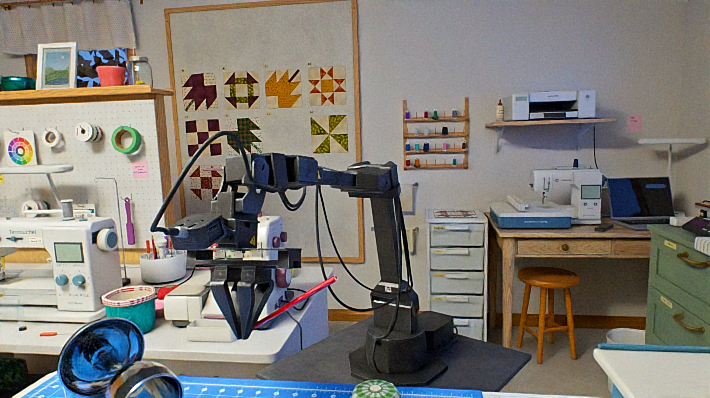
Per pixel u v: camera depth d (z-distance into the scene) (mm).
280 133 3064
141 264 1699
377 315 1013
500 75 2843
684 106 2685
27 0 3211
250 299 563
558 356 2621
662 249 1837
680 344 1727
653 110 2749
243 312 573
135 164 1901
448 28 2846
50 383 666
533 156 2884
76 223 1362
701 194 2527
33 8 3171
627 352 518
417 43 2885
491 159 2922
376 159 3025
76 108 1904
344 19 2900
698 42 2543
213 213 531
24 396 633
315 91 2990
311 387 634
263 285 604
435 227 2606
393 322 804
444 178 2981
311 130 3031
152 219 1927
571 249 2338
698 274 1609
